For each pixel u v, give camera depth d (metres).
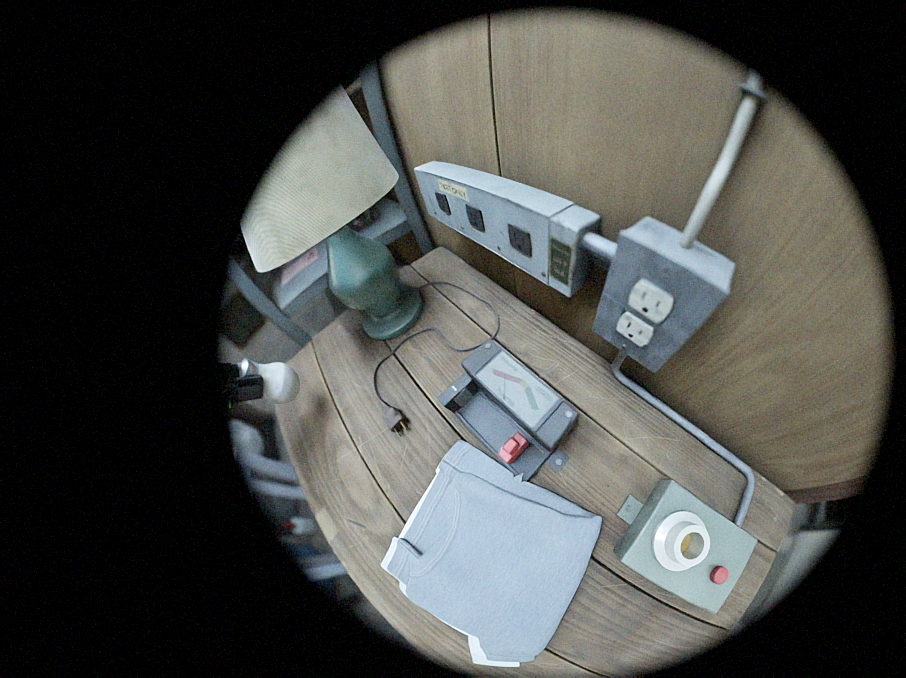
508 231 0.239
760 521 0.227
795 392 0.164
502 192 0.213
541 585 0.188
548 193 0.214
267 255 0.129
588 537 0.207
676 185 0.137
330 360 0.332
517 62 0.122
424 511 0.231
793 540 0.634
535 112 0.156
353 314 0.388
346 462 0.251
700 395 0.266
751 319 0.162
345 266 0.247
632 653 0.143
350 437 0.272
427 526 0.222
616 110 0.122
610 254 0.185
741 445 0.265
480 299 0.409
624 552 0.198
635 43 0.075
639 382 0.342
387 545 0.204
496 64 0.130
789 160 0.076
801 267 0.109
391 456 0.265
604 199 0.183
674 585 0.170
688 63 0.070
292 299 0.307
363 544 0.198
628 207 0.174
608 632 0.165
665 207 0.154
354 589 0.594
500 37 0.104
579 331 0.361
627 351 0.236
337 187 0.147
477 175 0.242
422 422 0.294
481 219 0.256
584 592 0.196
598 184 0.176
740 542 0.188
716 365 0.219
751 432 0.237
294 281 0.333
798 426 0.178
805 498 0.235
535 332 0.380
